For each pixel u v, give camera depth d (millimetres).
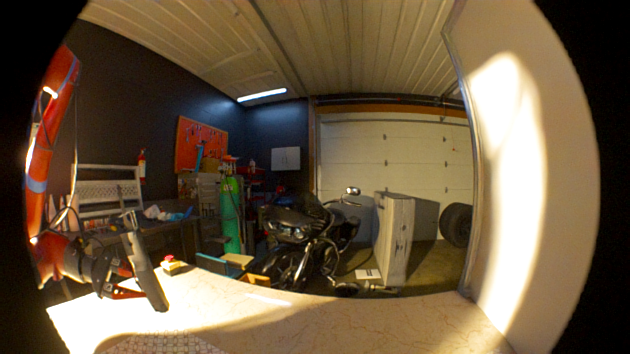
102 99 813
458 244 2362
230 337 322
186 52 1662
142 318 263
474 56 293
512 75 169
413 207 3174
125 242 195
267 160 3923
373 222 3180
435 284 1579
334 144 3491
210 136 2842
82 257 119
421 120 3014
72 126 478
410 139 3137
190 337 278
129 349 129
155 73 1494
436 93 2884
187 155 2384
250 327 375
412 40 1604
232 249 1840
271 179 3915
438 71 2124
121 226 806
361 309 459
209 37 1512
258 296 535
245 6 1151
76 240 122
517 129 212
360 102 3416
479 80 318
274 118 3857
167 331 264
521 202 219
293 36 1788
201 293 494
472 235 415
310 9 1309
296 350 306
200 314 384
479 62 282
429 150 3052
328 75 2803
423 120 3003
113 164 1155
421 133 3074
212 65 2122
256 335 347
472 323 254
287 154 3474
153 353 168
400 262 1698
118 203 1236
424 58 1907
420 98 3102
